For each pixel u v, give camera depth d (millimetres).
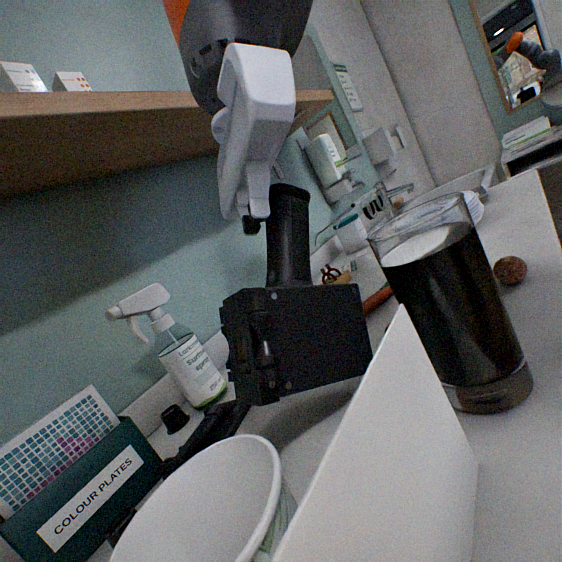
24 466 308
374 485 116
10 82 383
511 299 338
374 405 129
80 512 316
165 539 148
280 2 326
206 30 292
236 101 276
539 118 1773
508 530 162
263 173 288
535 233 450
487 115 1985
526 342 272
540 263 373
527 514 164
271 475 154
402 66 2095
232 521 167
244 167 294
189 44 304
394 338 157
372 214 733
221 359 639
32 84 397
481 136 2049
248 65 231
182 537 154
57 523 302
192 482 162
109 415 370
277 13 327
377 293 501
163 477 349
